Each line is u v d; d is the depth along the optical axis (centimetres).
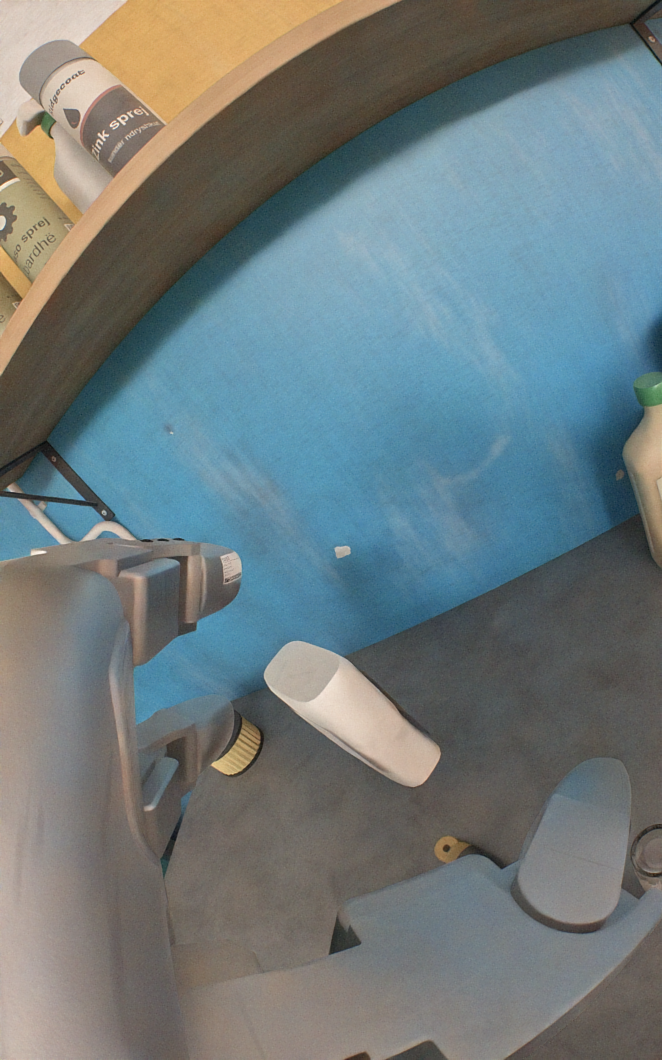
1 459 44.2
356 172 33.4
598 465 48.5
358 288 40.9
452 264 38.1
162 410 51.3
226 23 21.9
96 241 22.3
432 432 49.5
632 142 25.0
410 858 37.6
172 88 27.3
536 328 40.6
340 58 16.0
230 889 46.6
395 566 61.2
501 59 22.1
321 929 35.6
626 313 37.3
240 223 37.5
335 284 40.9
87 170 24.6
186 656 78.8
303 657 36.6
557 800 5.5
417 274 39.3
